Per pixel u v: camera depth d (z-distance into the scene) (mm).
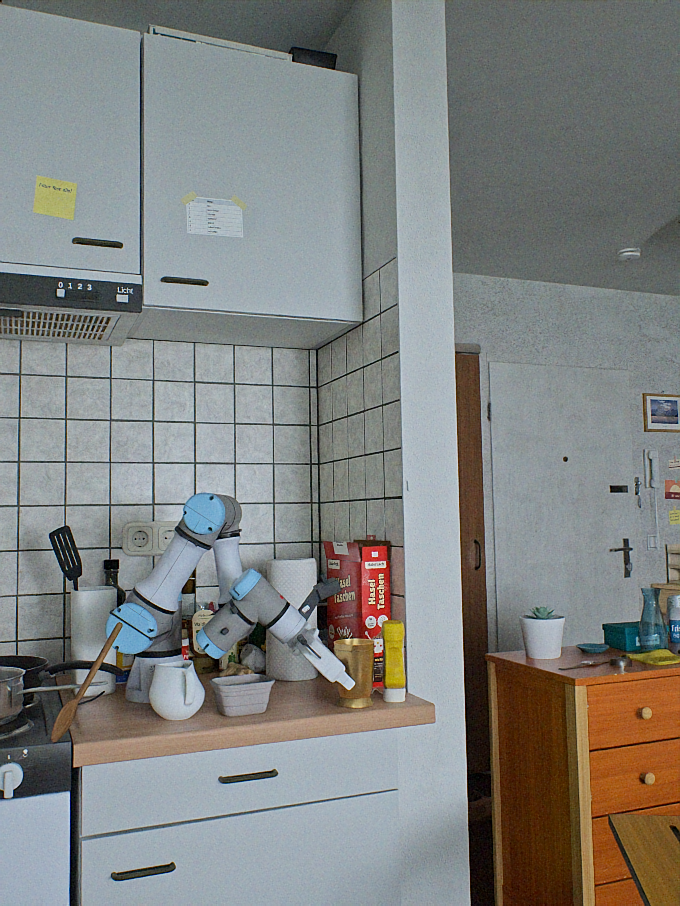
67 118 1651
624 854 1236
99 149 1670
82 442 1921
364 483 1854
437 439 1703
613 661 2381
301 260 1814
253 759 1401
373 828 1470
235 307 1749
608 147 2738
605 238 3645
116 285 1634
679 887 1114
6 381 1870
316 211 1836
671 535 4491
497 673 2598
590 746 2219
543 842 2372
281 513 2085
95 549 1913
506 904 2536
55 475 1893
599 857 2202
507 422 4128
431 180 1746
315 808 1433
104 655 1378
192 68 1756
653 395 4499
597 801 2214
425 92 1758
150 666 1584
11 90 1615
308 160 1838
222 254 1748
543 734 2378
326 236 1840
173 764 1352
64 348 1922
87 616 1636
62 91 1651
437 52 1777
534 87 2345
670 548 4450
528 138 2662
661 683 2323
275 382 2107
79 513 1906
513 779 2518
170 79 1736
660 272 4176
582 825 2187
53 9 1950
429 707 1511
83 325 1760
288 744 1425
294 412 2120
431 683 1655
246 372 2081
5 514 1847
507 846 2544
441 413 1711
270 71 1821
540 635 2506
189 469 2007
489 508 4068
